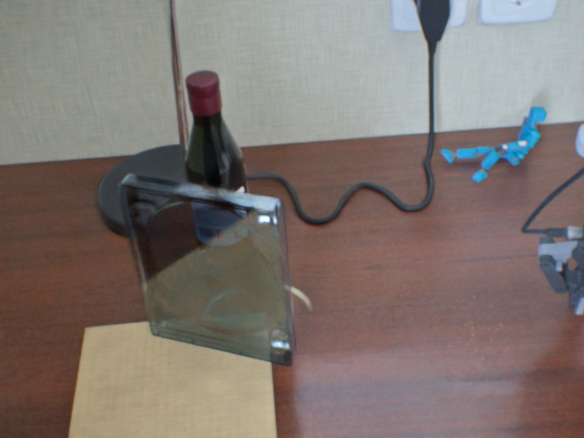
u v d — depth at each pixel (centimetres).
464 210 91.7
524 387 72.9
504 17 94.0
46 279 87.5
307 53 97.0
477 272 84.2
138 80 98.3
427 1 89.2
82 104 100.0
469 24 95.6
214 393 73.9
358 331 79.1
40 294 85.8
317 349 77.7
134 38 95.1
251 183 97.9
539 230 68.4
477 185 95.0
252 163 101.0
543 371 74.1
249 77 98.6
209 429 71.0
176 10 83.1
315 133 103.6
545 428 69.6
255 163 100.9
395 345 77.5
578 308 77.0
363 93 100.5
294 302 82.6
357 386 74.2
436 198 93.6
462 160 98.8
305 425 71.3
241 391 73.9
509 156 95.6
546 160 97.7
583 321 78.3
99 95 99.3
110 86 98.7
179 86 87.9
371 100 101.1
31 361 78.9
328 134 103.8
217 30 94.9
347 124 103.0
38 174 102.1
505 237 87.9
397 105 101.6
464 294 82.0
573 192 92.9
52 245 91.6
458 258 85.9
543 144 100.2
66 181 100.6
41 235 93.1
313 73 98.6
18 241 92.5
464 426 70.2
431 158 99.5
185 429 71.2
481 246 87.1
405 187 95.5
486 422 70.4
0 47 95.2
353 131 103.6
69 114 100.7
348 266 86.1
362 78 99.3
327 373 75.5
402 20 93.7
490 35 96.5
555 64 99.1
